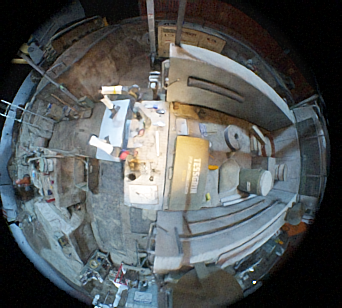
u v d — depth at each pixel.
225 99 0.736
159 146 0.931
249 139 0.933
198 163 0.754
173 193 0.722
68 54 0.541
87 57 0.919
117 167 1.734
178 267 0.221
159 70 2.109
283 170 0.496
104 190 1.669
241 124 0.965
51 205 1.025
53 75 0.670
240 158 0.899
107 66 1.559
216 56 0.433
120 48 1.670
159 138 0.942
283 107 0.388
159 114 0.979
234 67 0.419
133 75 2.093
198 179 0.735
